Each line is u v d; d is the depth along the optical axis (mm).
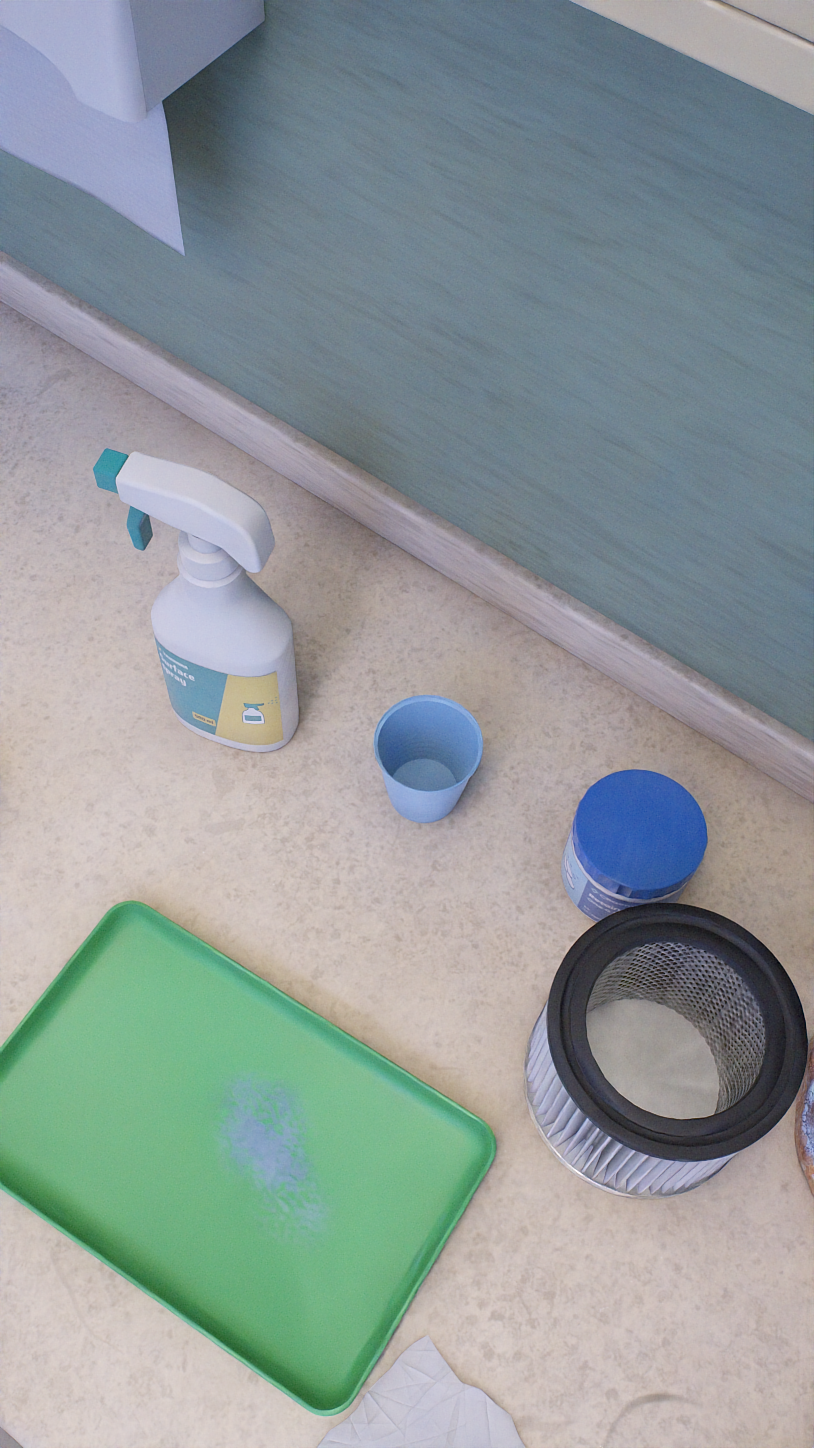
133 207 819
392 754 909
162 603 830
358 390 921
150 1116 813
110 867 892
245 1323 761
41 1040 833
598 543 880
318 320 891
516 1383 753
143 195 802
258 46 741
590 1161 771
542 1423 744
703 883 899
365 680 965
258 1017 844
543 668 974
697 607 865
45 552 1009
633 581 887
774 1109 710
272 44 733
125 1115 813
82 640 974
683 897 894
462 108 684
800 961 875
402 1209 792
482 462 894
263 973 861
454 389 855
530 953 872
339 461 995
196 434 1067
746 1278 783
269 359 961
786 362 675
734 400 715
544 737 948
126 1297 768
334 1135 811
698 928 757
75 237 1001
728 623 857
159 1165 800
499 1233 791
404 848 904
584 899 866
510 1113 824
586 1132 780
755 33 346
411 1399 744
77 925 872
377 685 963
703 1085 830
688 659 913
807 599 795
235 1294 768
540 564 939
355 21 686
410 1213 791
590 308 731
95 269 1017
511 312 771
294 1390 738
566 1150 790
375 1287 772
